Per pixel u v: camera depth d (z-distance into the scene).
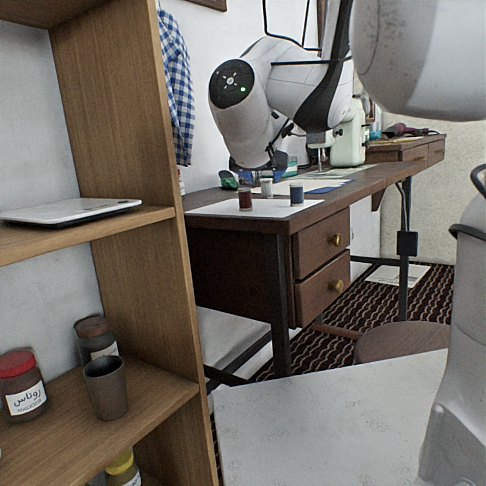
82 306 0.888
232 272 0.796
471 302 0.250
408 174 1.200
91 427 0.676
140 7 0.596
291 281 0.712
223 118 0.555
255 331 1.500
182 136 0.987
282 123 0.662
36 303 0.802
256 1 1.305
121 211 0.633
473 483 0.258
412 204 2.505
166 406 0.714
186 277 0.711
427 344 0.803
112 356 0.723
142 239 0.754
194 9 1.080
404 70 0.189
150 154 0.674
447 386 0.279
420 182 2.440
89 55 0.698
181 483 0.926
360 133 1.327
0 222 0.677
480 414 0.251
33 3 0.625
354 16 0.208
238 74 0.529
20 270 0.769
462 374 0.267
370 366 0.471
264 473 0.334
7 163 0.731
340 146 1.347
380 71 0.201
